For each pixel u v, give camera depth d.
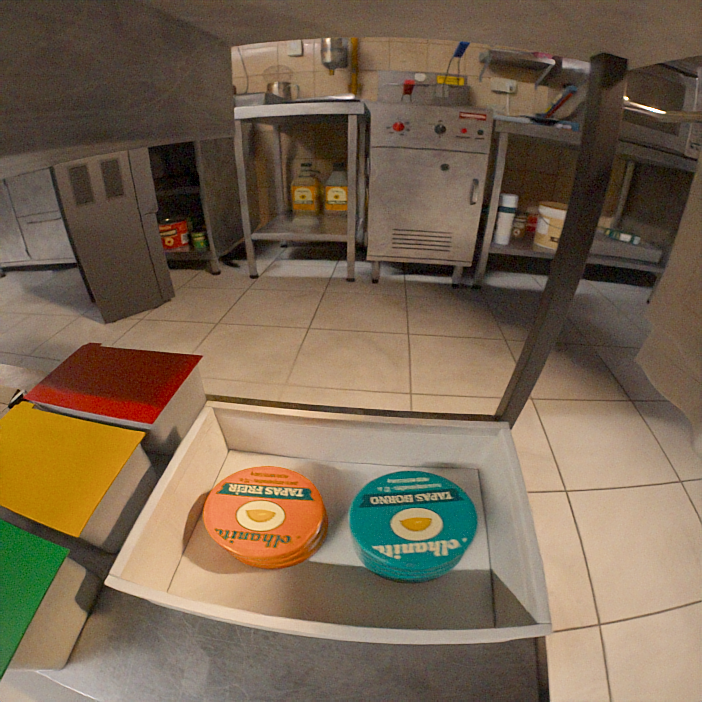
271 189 2.067
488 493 0.436
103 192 1.060
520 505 0.331
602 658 0.327
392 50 1.467
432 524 0.341
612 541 0.537
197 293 1.574
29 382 0.672
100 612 0.285
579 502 0.636
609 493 0.644
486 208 1.622
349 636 0.218
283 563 0.350
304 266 1.861
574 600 0.442
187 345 1.191
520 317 1.379
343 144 1.851
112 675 0.215
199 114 0.293
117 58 0.167
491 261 1.988
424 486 0.387
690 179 1.200
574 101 1.185
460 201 1.321
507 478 0.383
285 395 0.973
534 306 1.472
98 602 0.297
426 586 0.341
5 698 0.215
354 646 0.283
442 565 0.302
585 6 0.147
